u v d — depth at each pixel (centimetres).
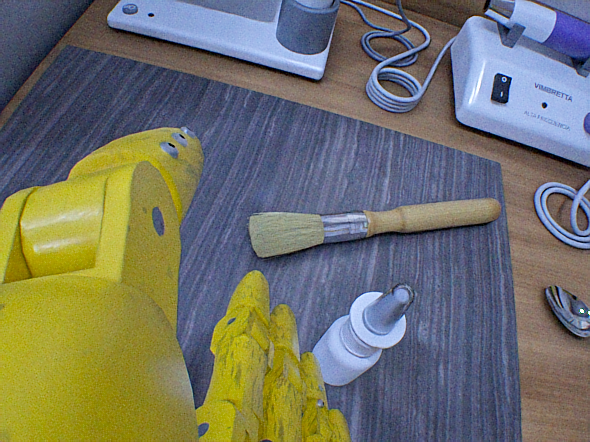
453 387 26.9
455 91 41.1
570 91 38.5
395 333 20.0
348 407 25.0
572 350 30.1
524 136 39.3
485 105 38.1
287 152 34.5
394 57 42.2
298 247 28.7
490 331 29.5
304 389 13.6
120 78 35.3
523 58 39.3
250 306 13.4
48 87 33.4
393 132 38.2
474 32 40.5
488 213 33.1
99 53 36.5
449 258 32.2
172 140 5.8
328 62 41.9
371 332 19.7
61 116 32.1
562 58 41.3
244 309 12.9
